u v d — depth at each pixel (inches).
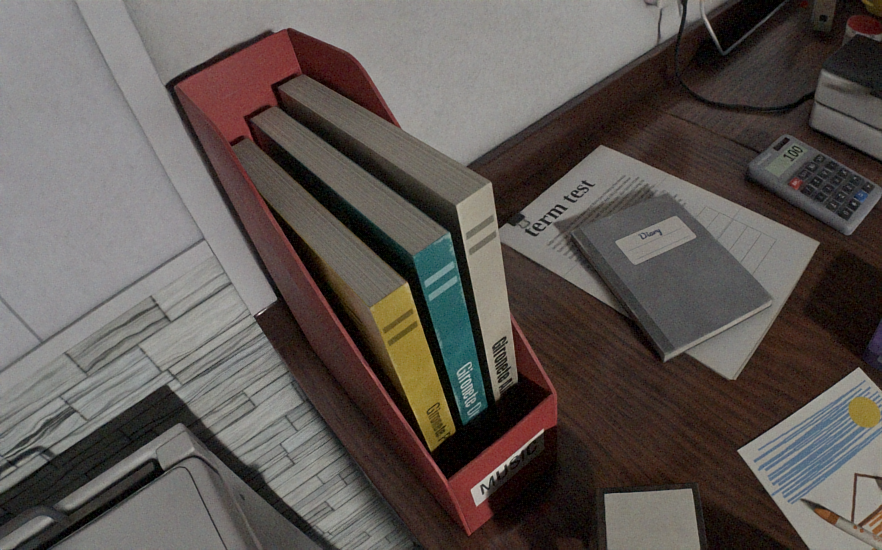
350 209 11.73
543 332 20.67
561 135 27.27
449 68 22.08
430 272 10.54
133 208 16.70
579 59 26.49
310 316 15.91
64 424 18.40
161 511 15.36
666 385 17.83
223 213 18.51
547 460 16.34
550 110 26.97
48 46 13.03
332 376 21.31
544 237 24.07
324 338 16.11
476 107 23.96
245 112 15.95
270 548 16.98
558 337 20.35
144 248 17.55
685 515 11.33
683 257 20.93
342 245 11.41
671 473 15.60
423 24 20.35
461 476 13.10
